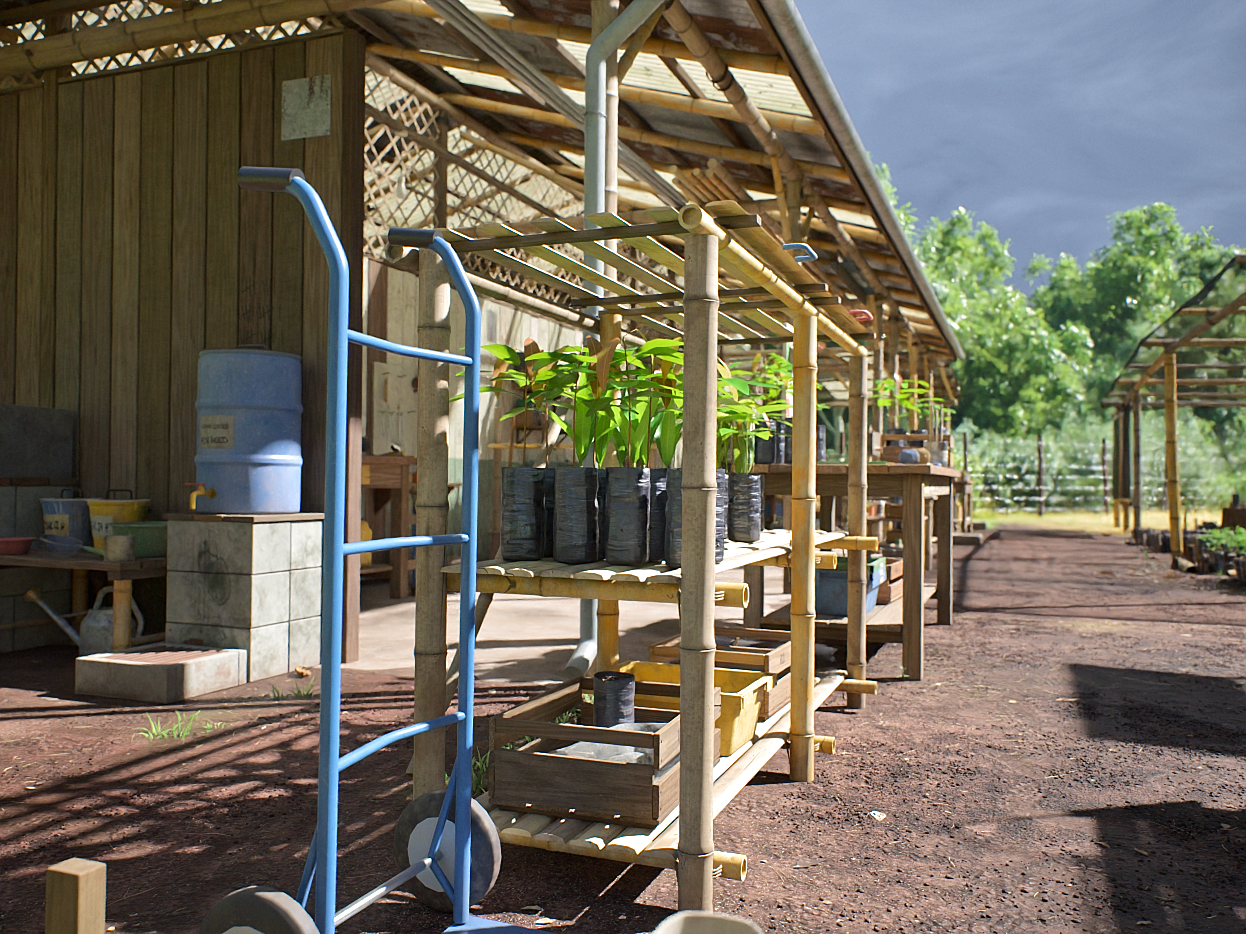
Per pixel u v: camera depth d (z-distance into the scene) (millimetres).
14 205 4707
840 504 18091
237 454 3694
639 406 2293
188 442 4304
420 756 1869
